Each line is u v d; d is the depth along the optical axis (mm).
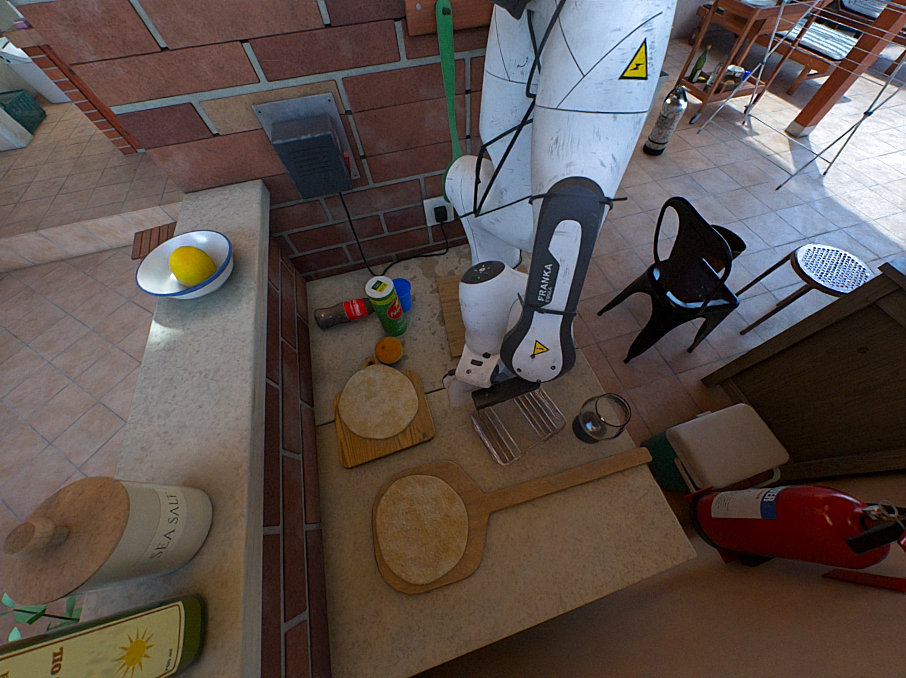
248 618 308
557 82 265
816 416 1233
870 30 2276
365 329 852
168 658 253
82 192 2696
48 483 1764
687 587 782
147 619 249
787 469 1359
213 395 418
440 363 794
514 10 280
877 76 3438
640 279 1567
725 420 1236
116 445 1864
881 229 2226
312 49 525
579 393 745
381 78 586
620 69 243
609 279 2052
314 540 575
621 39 233
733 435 1206
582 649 674
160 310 493
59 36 435
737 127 2960
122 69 480
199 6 451
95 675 206
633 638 647
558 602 551
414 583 555
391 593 563
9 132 3002
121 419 1946
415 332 843
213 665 283
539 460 671
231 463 373
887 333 980
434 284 927
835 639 459
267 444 516
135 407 412
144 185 2723
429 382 769
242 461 374
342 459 665
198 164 613
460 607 550
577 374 770
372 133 661
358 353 815
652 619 693
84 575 235
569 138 279
